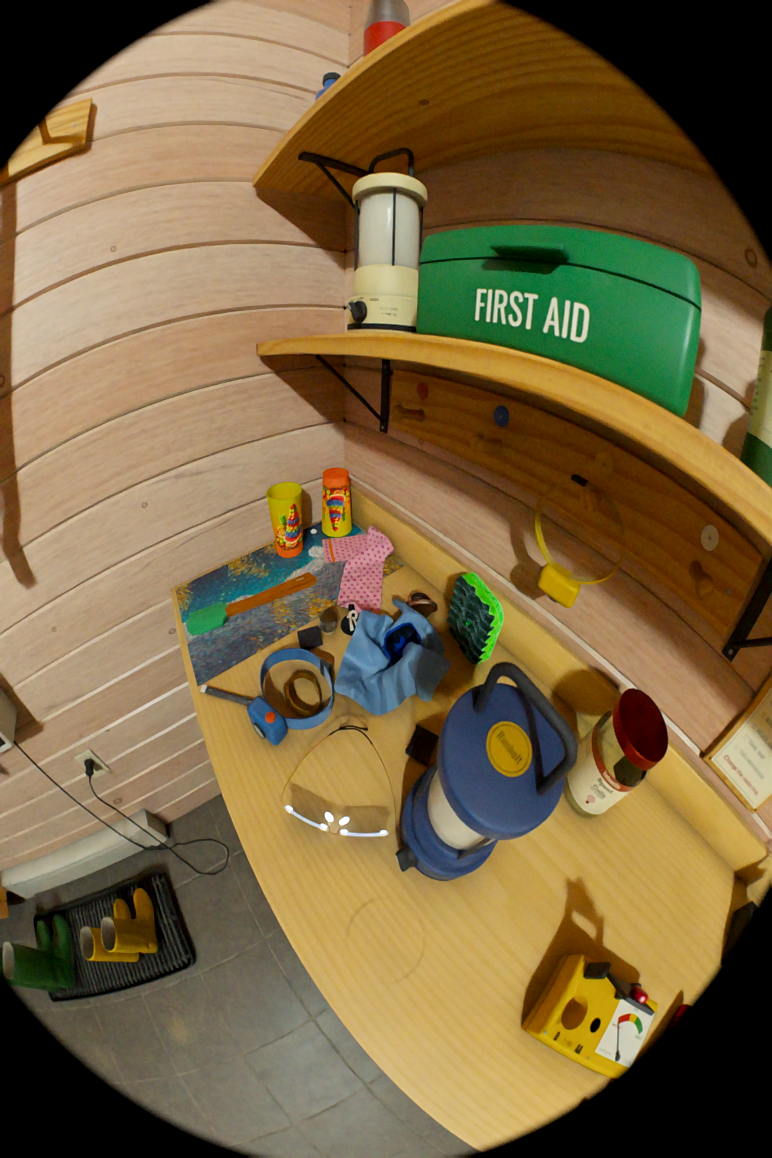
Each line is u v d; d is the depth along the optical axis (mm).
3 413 213
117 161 148
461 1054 98
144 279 307
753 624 122
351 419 692
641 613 277
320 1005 495
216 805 988
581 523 316
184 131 185
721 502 152
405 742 377
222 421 529
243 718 392
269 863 259
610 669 334
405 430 533
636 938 120
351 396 663
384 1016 142
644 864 185
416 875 255
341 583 605
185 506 549
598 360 126
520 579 446
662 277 66
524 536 418
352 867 263
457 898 231
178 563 586
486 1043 101
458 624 489
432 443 491
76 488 374
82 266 217
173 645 651
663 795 239
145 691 635
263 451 617
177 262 329
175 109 144
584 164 123
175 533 556
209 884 756
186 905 673
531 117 105
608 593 317
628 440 242
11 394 215
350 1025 135
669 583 222
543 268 129
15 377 209
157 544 540
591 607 346
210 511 593
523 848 259
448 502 531
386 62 83
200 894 719
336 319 576
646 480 224
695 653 207
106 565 468
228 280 403
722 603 158
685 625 221
